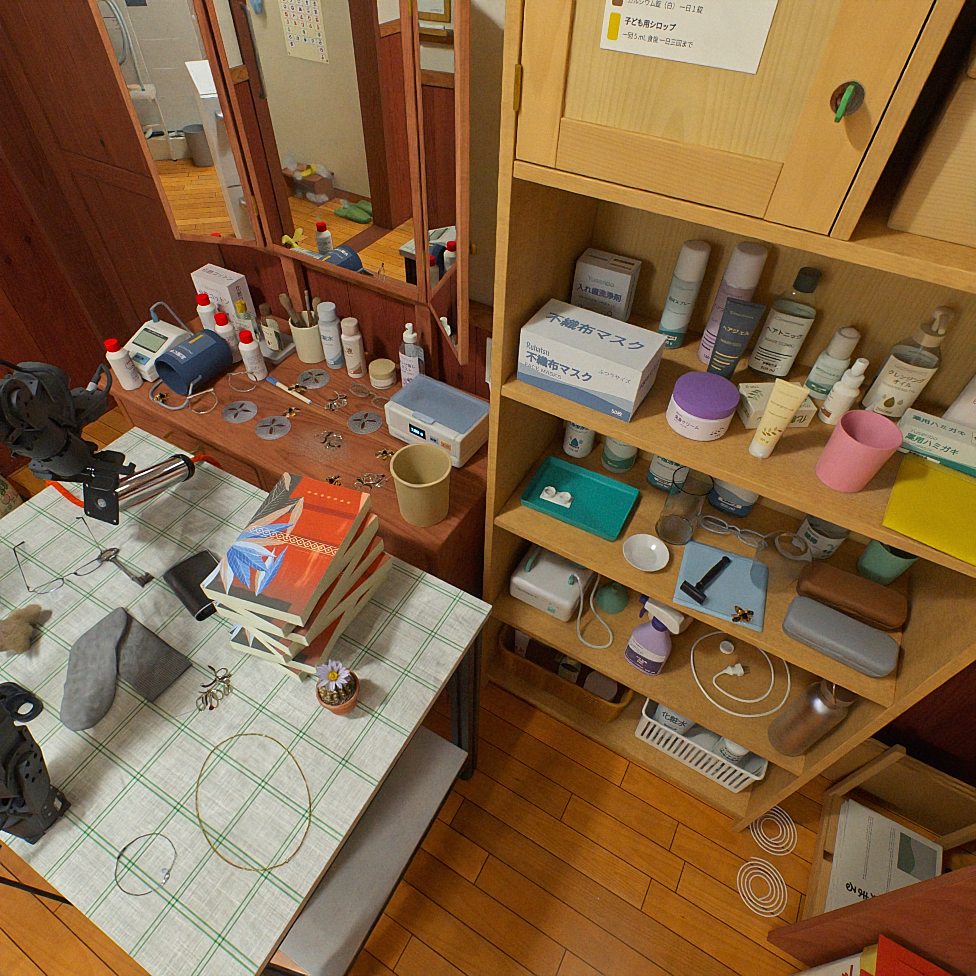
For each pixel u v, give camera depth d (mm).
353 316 1487
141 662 899
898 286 841
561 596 1344
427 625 962
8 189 1888
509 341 881
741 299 879
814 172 547
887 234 582
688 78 555
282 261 1428
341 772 811
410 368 1345
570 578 1351
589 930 1360
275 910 707
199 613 942
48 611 961
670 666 1331
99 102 1622
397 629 956
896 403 861
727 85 543
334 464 1258
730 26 515
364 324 1485
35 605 938
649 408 895
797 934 1240
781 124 541
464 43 752
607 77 587
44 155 1891
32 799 702
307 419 1350
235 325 1564
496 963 1316
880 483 804
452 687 1164
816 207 564
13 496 1994
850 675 963
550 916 1376
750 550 1125
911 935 993
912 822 1527
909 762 1336
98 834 755
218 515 1101
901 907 951
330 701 818
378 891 1201
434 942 1338
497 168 1057
